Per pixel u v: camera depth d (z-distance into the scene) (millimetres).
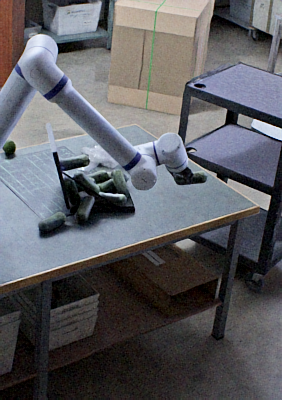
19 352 3466
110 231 3347
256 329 4136
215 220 3512
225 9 9071
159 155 3103
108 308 3793
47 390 3614
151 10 6147
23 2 6669
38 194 3561
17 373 3350
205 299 3918
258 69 4529
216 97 4105
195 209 3573
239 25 8863
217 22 8889
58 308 3381
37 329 3264
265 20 8130
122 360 3836
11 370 3363
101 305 3809
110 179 3610
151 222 3441
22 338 3548
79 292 3620
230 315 4221
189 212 3545
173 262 3946
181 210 3554
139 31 6253
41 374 3369
